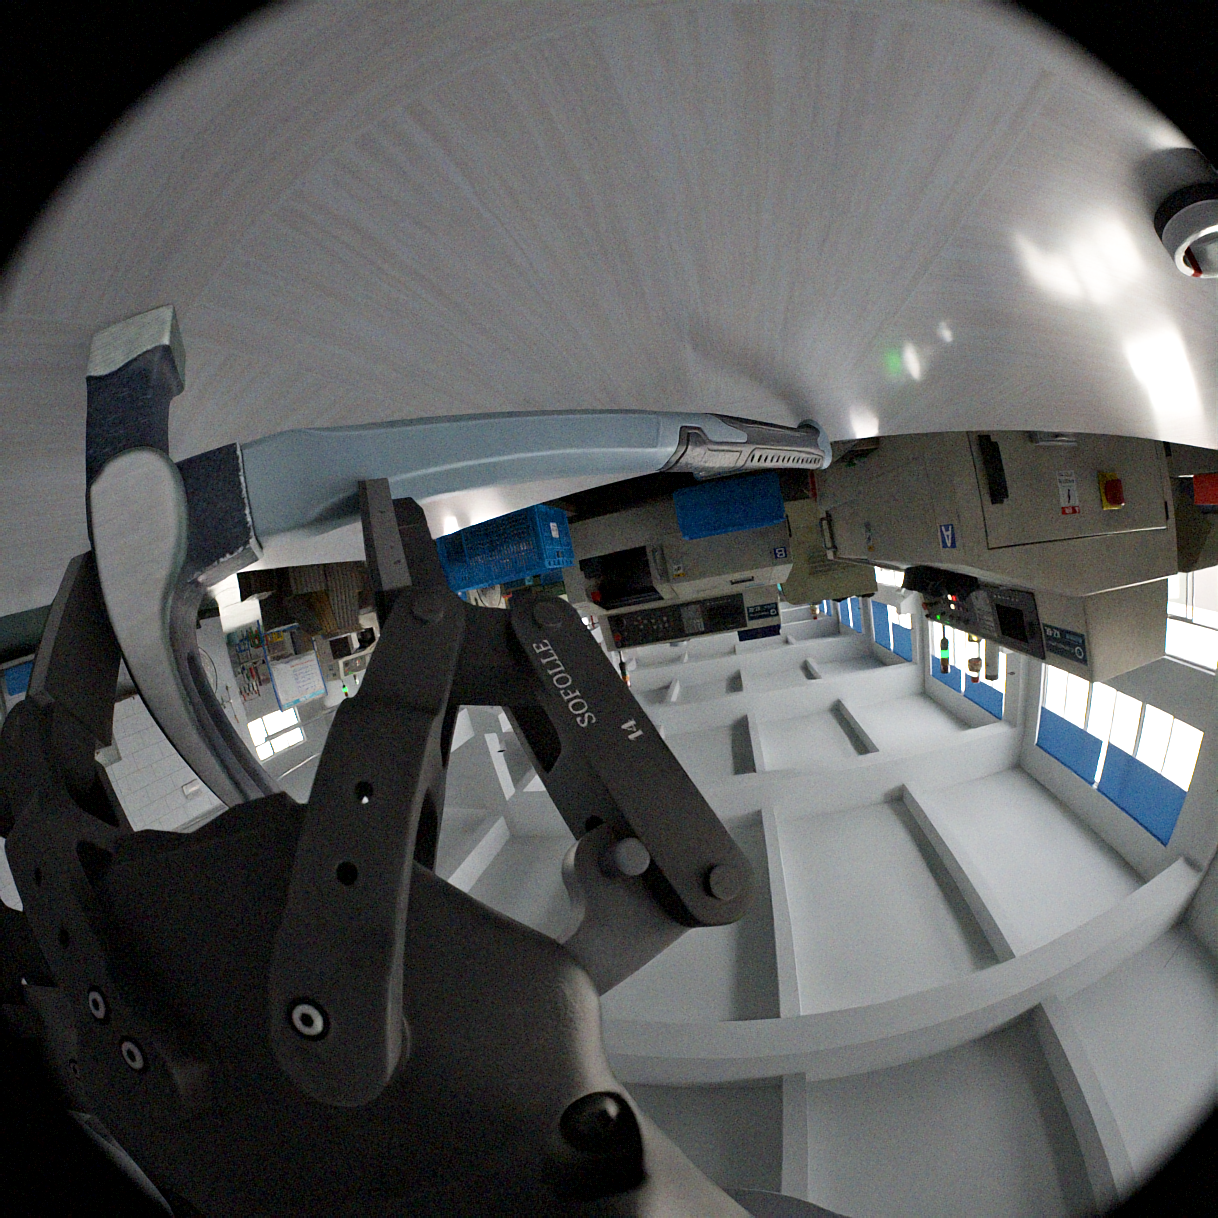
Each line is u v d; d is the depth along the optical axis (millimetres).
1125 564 533
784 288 105
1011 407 217
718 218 70
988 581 903
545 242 72
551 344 127
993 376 165
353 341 85
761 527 1820
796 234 76
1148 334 56
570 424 115
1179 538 1098
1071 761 5220
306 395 99
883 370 176
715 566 1897
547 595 69
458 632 58
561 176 51
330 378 97
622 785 53
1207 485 337
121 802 1779
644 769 56
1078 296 63
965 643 9866
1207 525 844
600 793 54
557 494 386
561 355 136
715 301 113
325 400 108
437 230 57
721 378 183
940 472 654
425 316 88
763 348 153
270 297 50
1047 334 100
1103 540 543
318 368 89
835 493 1400
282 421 106
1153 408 132
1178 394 89
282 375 82
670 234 77
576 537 1989
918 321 119
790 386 201
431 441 87
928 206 52
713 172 53
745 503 1442
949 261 74
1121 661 605
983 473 599
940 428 296
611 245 79
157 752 2427
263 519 61
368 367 102
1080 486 537
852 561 1619
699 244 82
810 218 68
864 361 166
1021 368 145
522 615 65
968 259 70
